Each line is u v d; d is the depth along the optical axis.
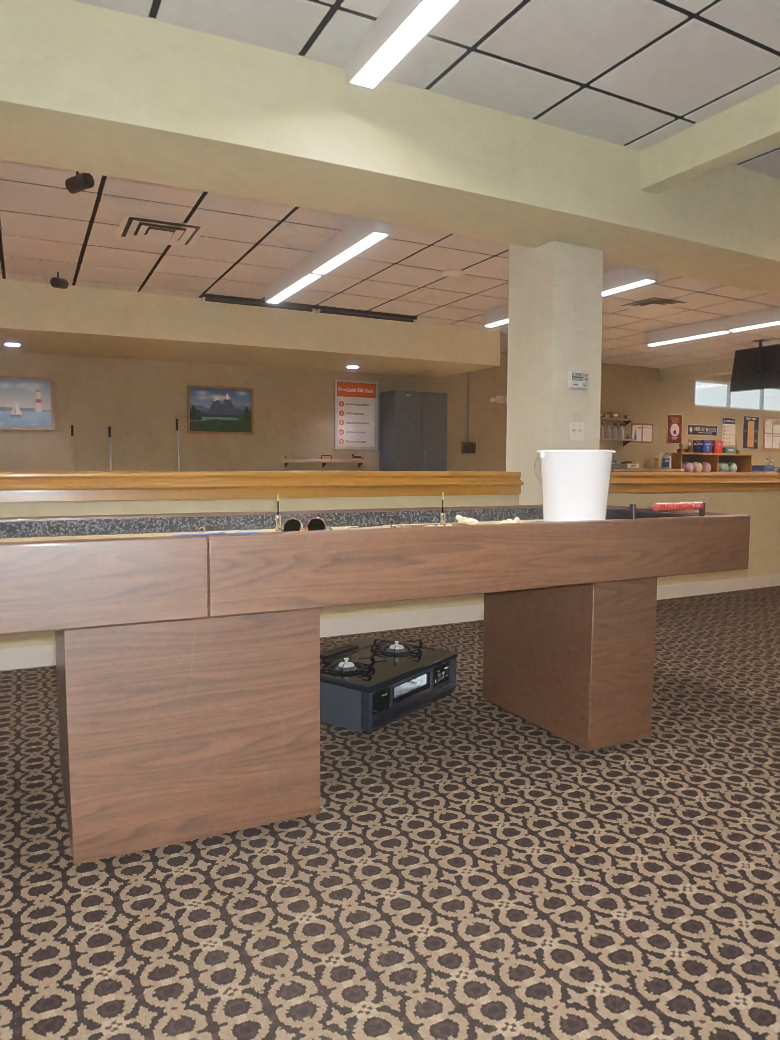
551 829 1.870
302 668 1.824
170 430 8.992
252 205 4.771
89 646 1.590
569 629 2.354
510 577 1.988
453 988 1.285
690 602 5.018
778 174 4.337
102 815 1.625
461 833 1.849
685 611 4.706
